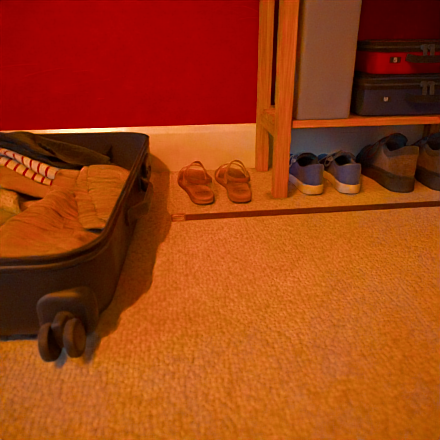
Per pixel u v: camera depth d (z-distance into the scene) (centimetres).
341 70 98.5
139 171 92.5
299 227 92.4
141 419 46.7
